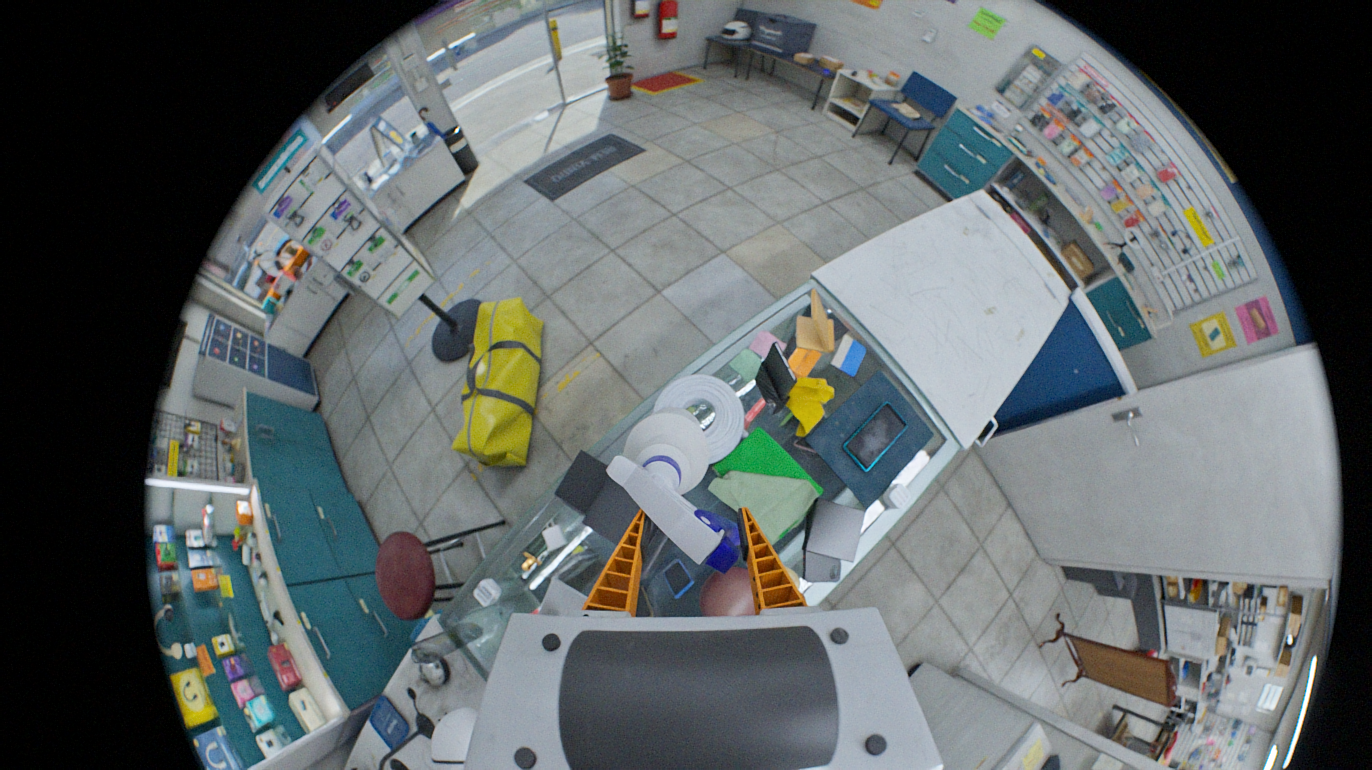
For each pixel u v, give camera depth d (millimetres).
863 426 718
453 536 1120
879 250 752
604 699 68
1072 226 1354
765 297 1686
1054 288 858
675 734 67
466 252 1459
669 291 1624
